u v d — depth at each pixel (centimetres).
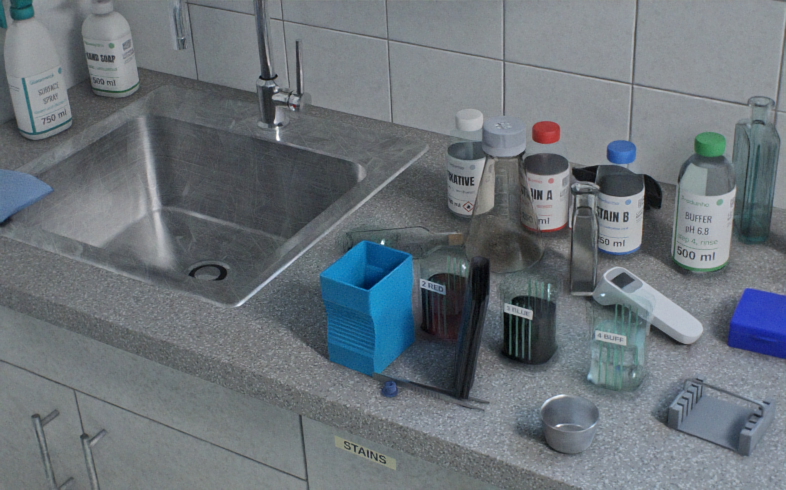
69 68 220.8
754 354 143.1
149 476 175.4
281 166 198.3
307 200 198.2
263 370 145.7
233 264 198.7
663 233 166.9
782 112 164.8
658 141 176.6
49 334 172.3
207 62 216.9
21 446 190.9
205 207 211.4
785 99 163.6
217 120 204.5
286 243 169.7
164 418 166.8
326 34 199.8
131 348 156.4
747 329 142.4
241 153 201.9
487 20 182.4
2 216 179.0
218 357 148.4
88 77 225.4
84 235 202.8
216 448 163.6
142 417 169.6
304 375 144.5
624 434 132.5
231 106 208.9
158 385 164.0
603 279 150.1
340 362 145.6
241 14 207.6
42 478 192.0
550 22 177.0
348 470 151.0
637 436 132.1
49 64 198.3
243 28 208.7
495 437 133.2
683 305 152.3
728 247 156.4
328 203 196.1
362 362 143.2
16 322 175.4
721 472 126.7
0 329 178.5
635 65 173.0
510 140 153.1
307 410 143.4
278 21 203.9
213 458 165.0
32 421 177.0
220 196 208.4
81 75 223.7
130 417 171.1
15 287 164.3
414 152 190.4
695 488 124.9
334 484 153.7
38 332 173.6
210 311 156.9
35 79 197.3
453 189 170.5
